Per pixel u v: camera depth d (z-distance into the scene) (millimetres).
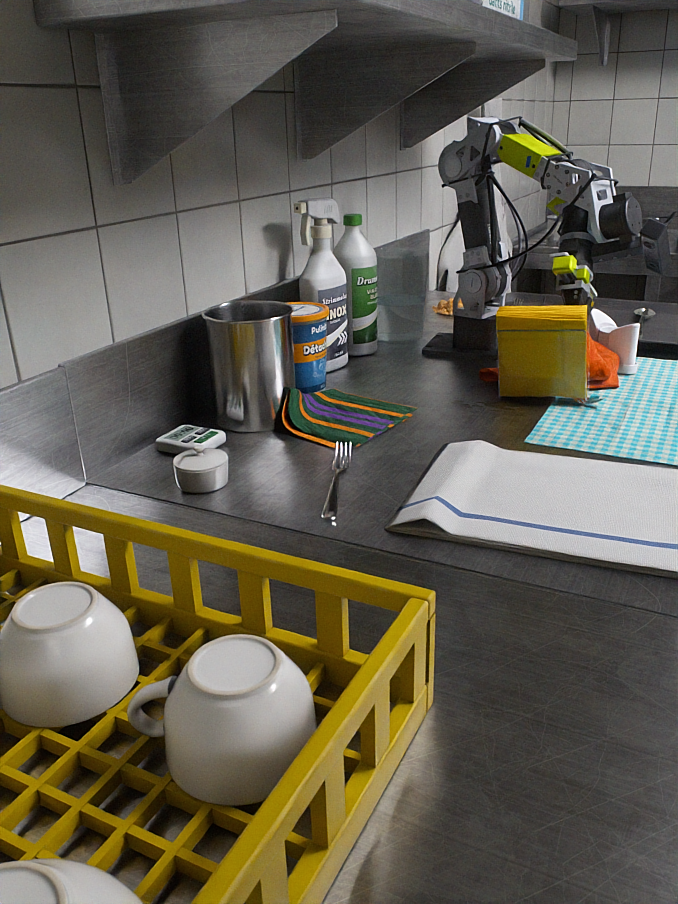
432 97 1597
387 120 1578
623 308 1663
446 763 515
